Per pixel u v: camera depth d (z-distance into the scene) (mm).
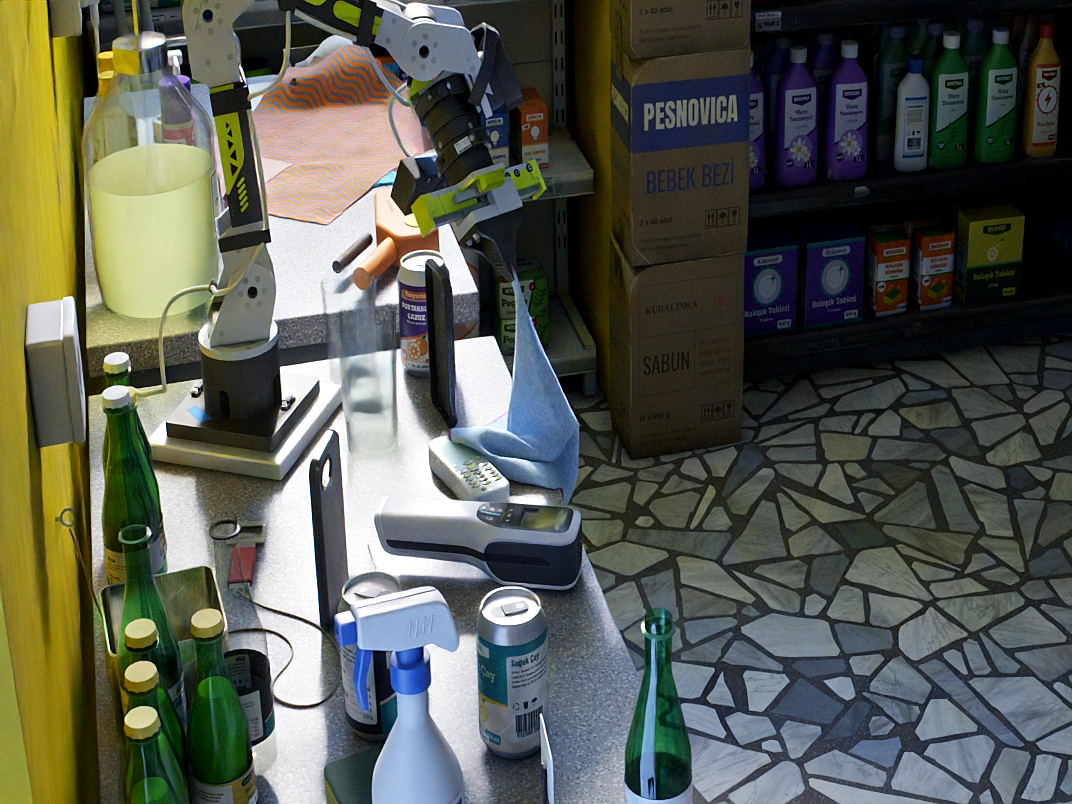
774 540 3801
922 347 4464
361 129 2952
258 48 4013
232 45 1992
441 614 1427
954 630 3553
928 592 3659
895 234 4375
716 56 3780
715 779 3176
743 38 3788
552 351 4219
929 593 3657
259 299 2098
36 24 2184
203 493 2066
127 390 1773
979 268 4441
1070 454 4119
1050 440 4167
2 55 1602
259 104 3029
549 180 4048
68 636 1753
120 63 2301
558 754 1706
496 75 2100
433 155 2144
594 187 4181
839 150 4221
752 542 3793
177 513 2030
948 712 3343
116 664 1670
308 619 1866
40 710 1364
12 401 1396
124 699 1624
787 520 3865
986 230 4410
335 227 2647
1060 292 4540
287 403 2152
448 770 1464
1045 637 3540
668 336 3971
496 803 1647
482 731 1695
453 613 1886
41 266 1893
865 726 3307
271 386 2141
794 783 3172
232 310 2093
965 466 4063
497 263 2106
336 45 3113
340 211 2690
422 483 2094
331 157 2850
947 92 4258
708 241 3922
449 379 2164
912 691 3392
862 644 3510
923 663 3465
